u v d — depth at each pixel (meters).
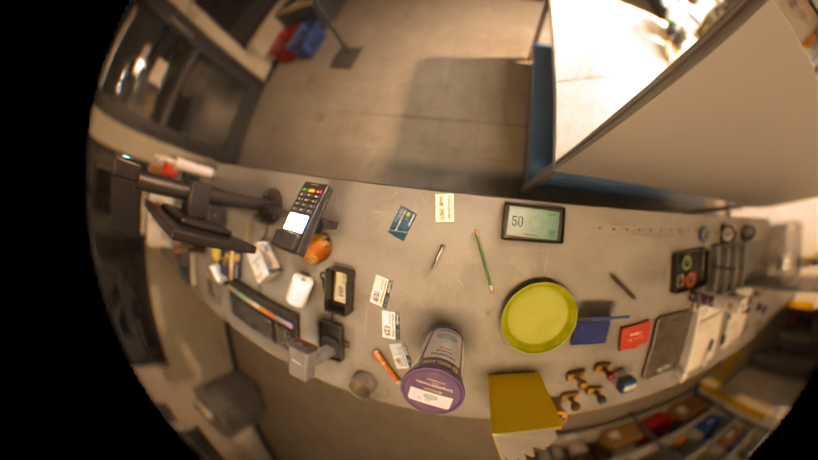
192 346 0.612
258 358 1.151
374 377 0.455
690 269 0.502
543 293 0.505
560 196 1.483
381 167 1.530
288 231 0.353
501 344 0.482
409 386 0.290
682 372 0.392
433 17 1.845
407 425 1.103
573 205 0.555
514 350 0.478
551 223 0.541
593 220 0.546
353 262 0.525
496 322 0.495
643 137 0.399
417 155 1.546
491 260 0.528
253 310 0.455
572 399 0.409
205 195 0.292
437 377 0.295
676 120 0.304
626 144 0.451
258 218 0.545
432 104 1.630
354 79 1.698
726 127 0.258
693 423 0.561
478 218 0.550
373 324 0.491
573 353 0.471
